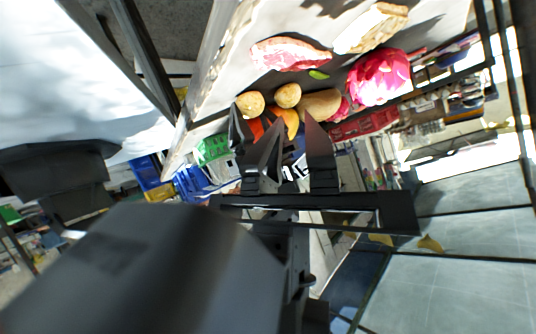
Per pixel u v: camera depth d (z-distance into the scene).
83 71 0.168
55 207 0.298
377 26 0.179
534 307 1.002
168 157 0.687
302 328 0.074
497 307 1.082
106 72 0.180
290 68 0.209
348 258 2.510
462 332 1.079
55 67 0.153
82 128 0.268
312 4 0.132
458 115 1.813
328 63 0.267
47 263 5.874
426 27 0.277
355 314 1.598
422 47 0.397
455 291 1.287
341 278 2.179
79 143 0.299
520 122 1.582
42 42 0.129
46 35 0.126
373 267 2.050
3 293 4.303
